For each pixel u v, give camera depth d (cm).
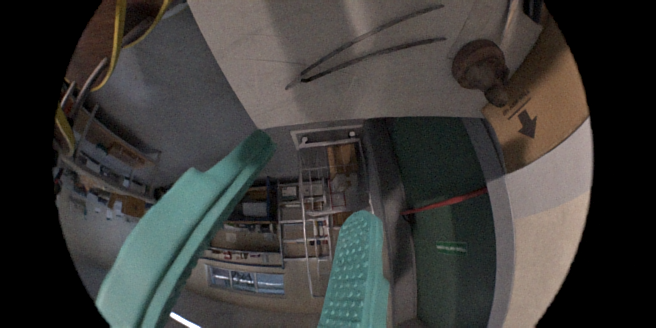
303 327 185.3
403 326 75.0
